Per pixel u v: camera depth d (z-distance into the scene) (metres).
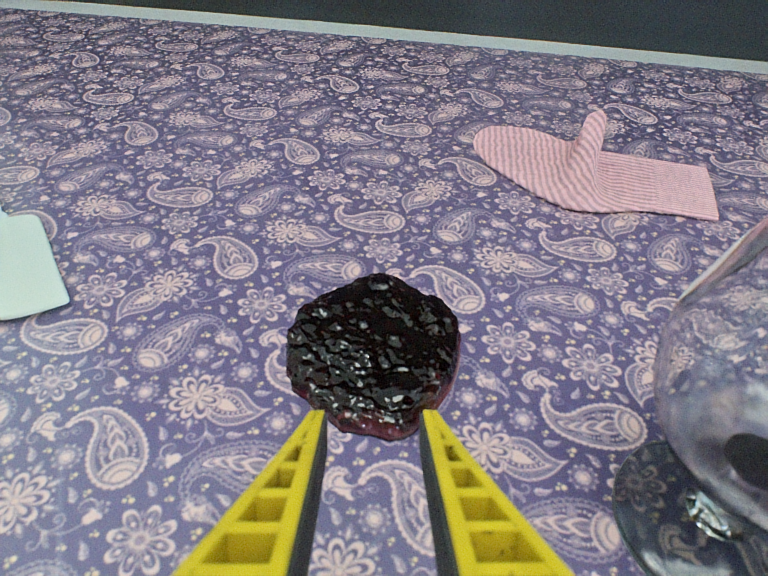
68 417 0.243
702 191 0.382
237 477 0.225
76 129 0.438
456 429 0.243
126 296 0.300
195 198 0.370
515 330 0.288
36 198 0.367
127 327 0.284
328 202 0.370
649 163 0.409
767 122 0.473
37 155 0.408
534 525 0.213
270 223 0.351
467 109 0.478
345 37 0.603
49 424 0.241
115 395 0.253
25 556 0.200
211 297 0.301
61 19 0.632
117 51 0.562
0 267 0.301
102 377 0.260
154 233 0.341
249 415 0.246
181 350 0.273
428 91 0.503
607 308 0.301
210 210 0.360
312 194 0.376
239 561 0.108
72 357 0.268
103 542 0.204
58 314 0.289
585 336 0.286
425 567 0.200
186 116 0.458
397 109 0.475
